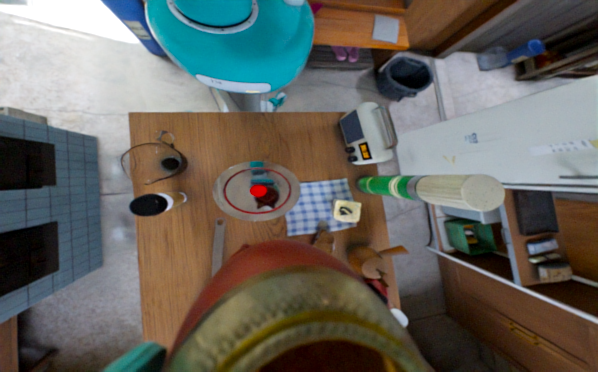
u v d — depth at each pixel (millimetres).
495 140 697
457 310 1122
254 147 403
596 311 668
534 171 607
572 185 814
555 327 733
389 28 1021
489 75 1455
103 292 914
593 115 489
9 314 581
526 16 1117
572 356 694
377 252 378
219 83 335
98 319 900
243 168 295
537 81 1534
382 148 324
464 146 805
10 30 954
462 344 1202
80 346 879
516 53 1344
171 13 262
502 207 801
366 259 350
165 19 261
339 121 441
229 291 54
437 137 922
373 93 1269
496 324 931
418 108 1318
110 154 975
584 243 815
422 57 1366
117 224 950
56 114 952
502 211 802
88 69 995
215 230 367
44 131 736
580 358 680
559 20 1166
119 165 977
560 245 823
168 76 1060
